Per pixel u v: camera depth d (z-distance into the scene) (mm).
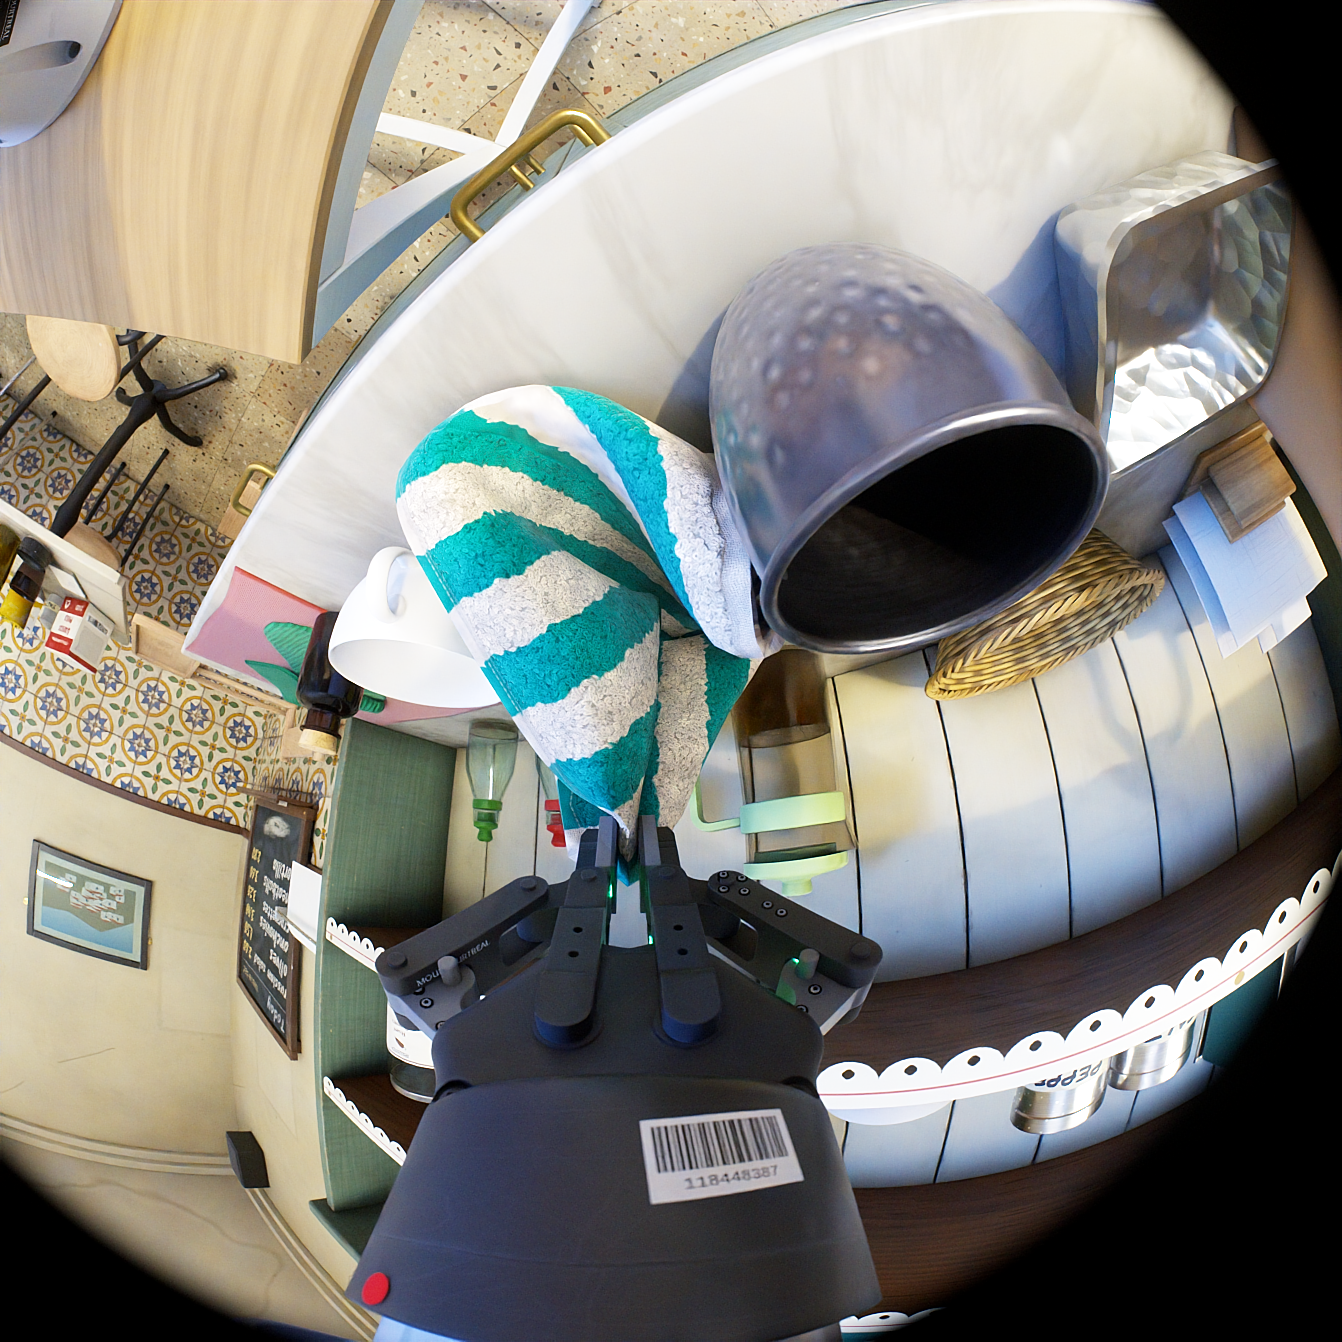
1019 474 87
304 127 96
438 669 287
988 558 98
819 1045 52
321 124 97
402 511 166
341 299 209
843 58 52
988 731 277
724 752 440
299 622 335
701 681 216
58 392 917
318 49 70
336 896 460
